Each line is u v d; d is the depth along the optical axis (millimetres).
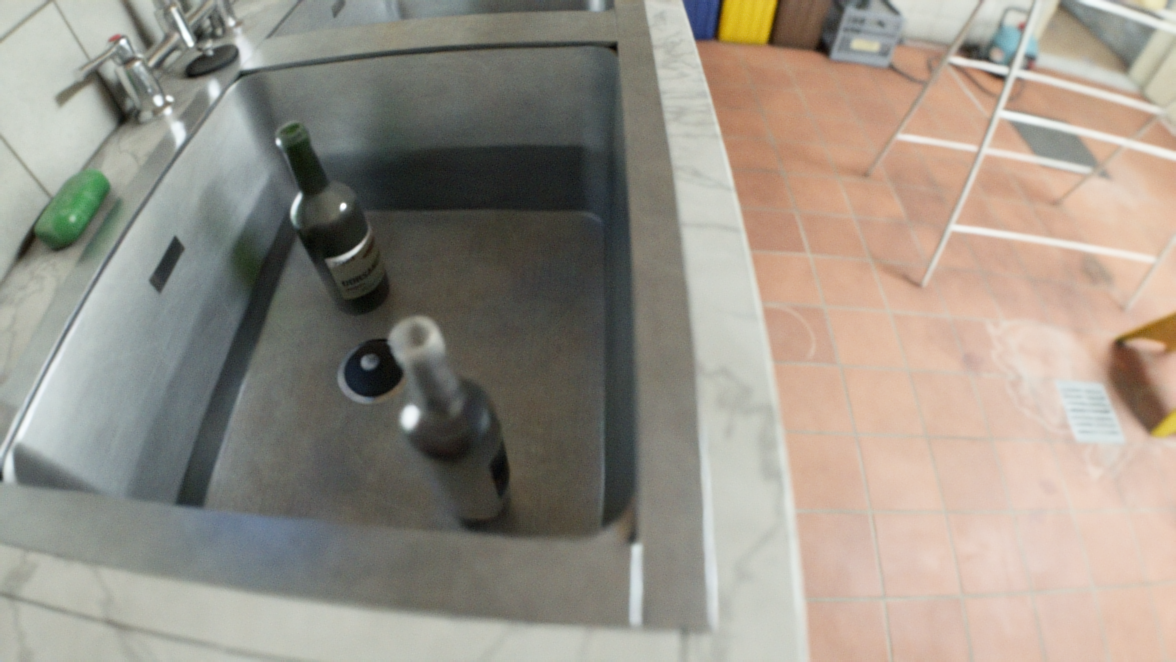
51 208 399
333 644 243
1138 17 781
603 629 239
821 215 1599
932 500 1133
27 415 332
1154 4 771
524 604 245
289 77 546
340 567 259
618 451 405
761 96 1951
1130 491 1075
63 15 410
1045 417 1203
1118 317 1340
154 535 273
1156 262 1201
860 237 1545
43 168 429
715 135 407
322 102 576
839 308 1416
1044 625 962
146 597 258
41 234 391
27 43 380
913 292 1429
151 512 280
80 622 252
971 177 1166
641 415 288
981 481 1141
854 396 1281
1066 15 2551
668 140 403
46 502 288
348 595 252
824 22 2021
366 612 250
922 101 1931
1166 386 1206
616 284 493
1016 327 1347
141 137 492
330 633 246
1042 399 1229
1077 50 2277
